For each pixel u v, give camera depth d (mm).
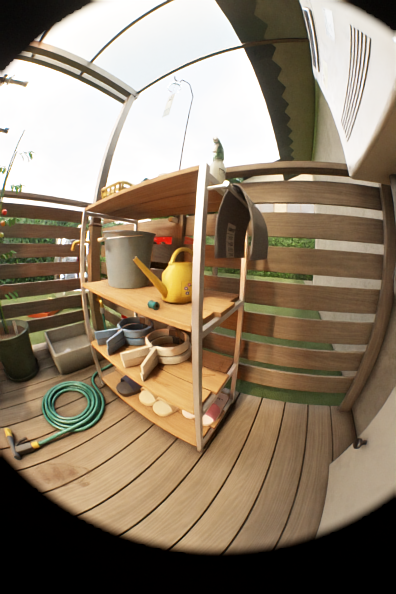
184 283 445
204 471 252
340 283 1169
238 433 438
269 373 625
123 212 622
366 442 106
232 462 295
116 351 555
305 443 337
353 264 486
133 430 379
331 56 133
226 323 703
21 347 351
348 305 495
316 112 1305
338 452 229
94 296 904
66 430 211
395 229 380
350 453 123
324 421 418
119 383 565
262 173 607
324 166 470
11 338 299
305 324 566
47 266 766
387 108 92
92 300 894
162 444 348
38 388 322
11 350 280
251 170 591
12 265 496
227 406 566
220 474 241
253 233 302
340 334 505
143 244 584
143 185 362
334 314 1217
